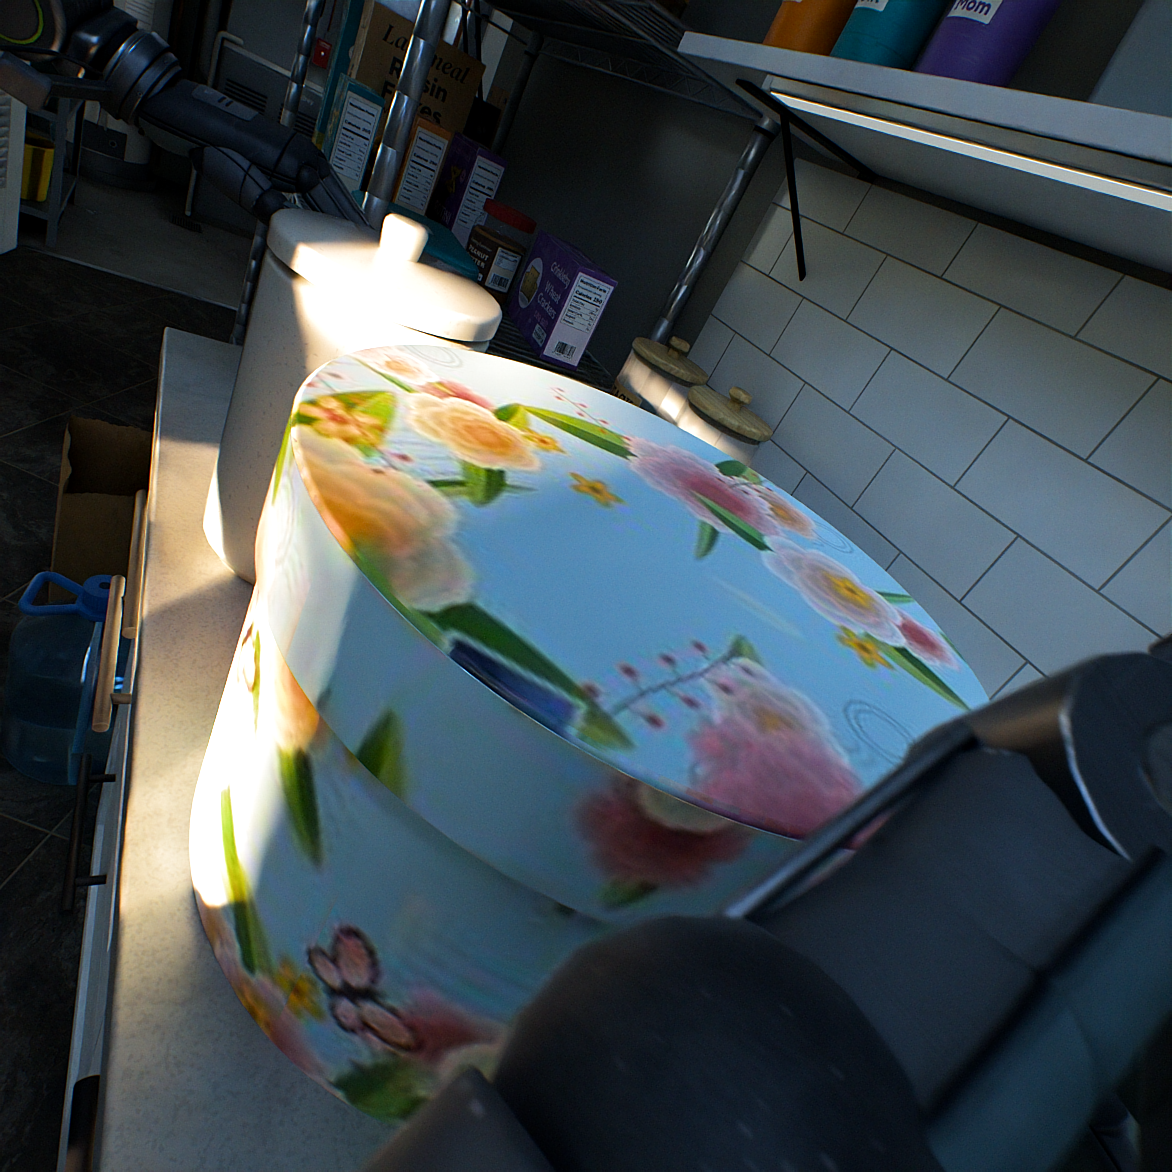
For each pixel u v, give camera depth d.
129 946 0.280
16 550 1.583
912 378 0.704
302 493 0.212
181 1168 0.236
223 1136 0.247
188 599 0.440
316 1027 0.259
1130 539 0.538
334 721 0.206
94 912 0.949
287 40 3.753
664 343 1.006
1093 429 0.568
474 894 0.208
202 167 0.522
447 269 0.468
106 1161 0.230
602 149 1.278
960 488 0.650
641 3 0.762
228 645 0.425
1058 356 0.596
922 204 0.720
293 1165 0.249
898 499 0.700
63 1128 0.782
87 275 2.854
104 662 0.622
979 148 0.442
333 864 0.229
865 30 0.591
